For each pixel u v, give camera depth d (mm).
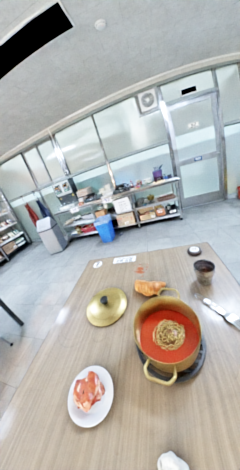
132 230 2960
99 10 863
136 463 172
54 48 1149
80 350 404
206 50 1665
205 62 1931
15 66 1163
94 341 419
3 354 1175
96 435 222
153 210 2903
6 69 1150
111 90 2275
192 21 1110
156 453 178
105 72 1773
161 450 181
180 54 1706
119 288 599
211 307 402
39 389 326
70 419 255
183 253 676
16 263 3300
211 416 204
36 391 322
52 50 1165
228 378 248
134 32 1199
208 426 192
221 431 178
